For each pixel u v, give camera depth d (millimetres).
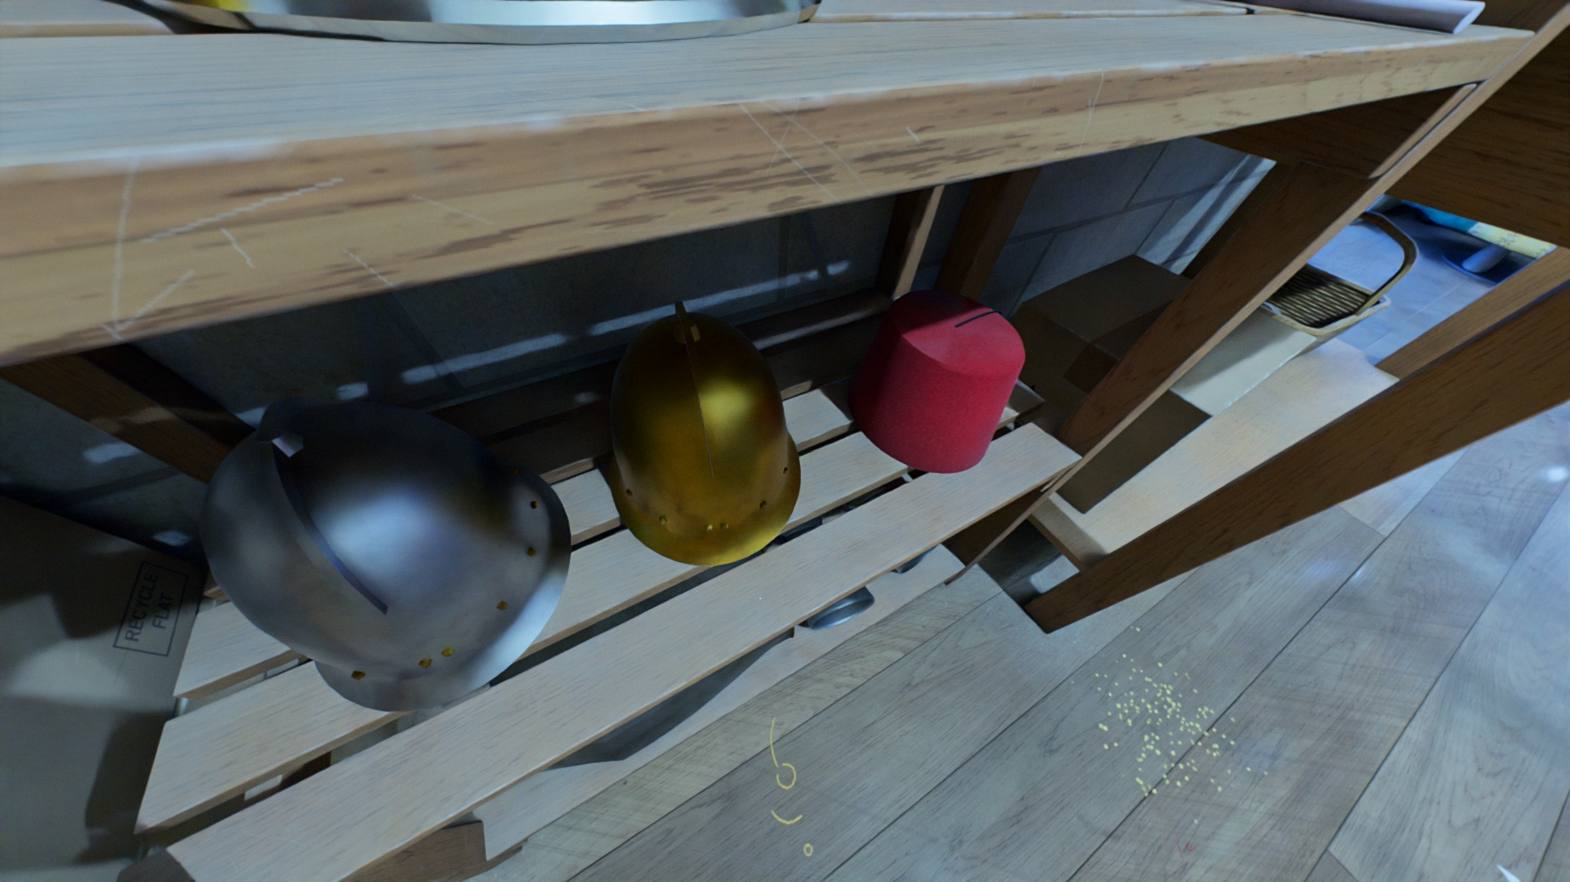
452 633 294
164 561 426
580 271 466
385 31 75
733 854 583
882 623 787
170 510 438
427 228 55
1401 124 234
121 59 61
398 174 51
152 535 446
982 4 171
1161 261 1244
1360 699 741
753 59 81
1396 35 165
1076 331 618
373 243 54
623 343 559
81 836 302
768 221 533
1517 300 844
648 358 322
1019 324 687
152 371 343
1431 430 335
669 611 361
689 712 581
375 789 281
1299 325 868
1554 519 1006
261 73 59
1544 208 278
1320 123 257
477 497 302
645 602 552
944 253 743
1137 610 824
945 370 386
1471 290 1720
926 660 750
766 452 352
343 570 236
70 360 297
